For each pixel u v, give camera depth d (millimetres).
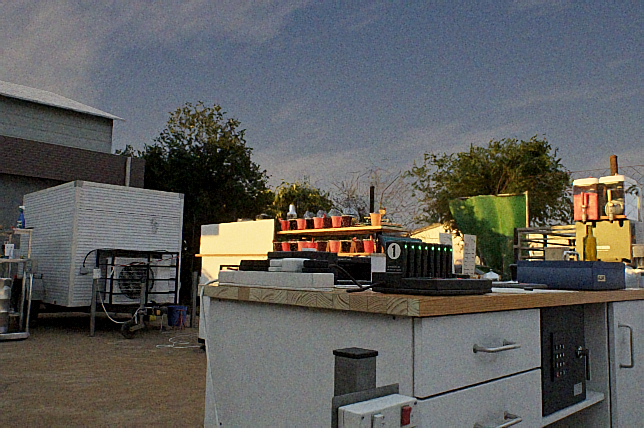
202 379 3799
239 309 1333
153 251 6361
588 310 1719
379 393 856
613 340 1672
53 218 6718
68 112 10046
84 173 9525
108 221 6469
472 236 2393
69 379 3705
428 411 946
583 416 1701
